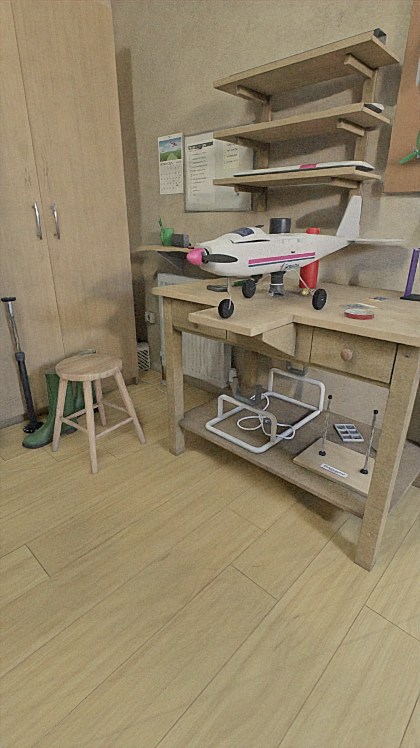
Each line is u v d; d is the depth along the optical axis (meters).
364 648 1.004
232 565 1.244
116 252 2.211
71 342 2.157
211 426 1.717
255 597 1.139
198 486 1.615
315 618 1.079
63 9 1.695
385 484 1.096
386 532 1.382
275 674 0.944
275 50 1.603
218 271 0.969
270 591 1.157
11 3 1.557
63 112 1.808
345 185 1.436
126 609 1.100
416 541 1.344
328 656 0.985
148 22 2.020
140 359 2.765
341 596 1.143
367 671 0.952
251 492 1.581
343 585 1.178
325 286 1.612
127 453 1.842
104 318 2.271
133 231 2.594
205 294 1.412
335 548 1.312
